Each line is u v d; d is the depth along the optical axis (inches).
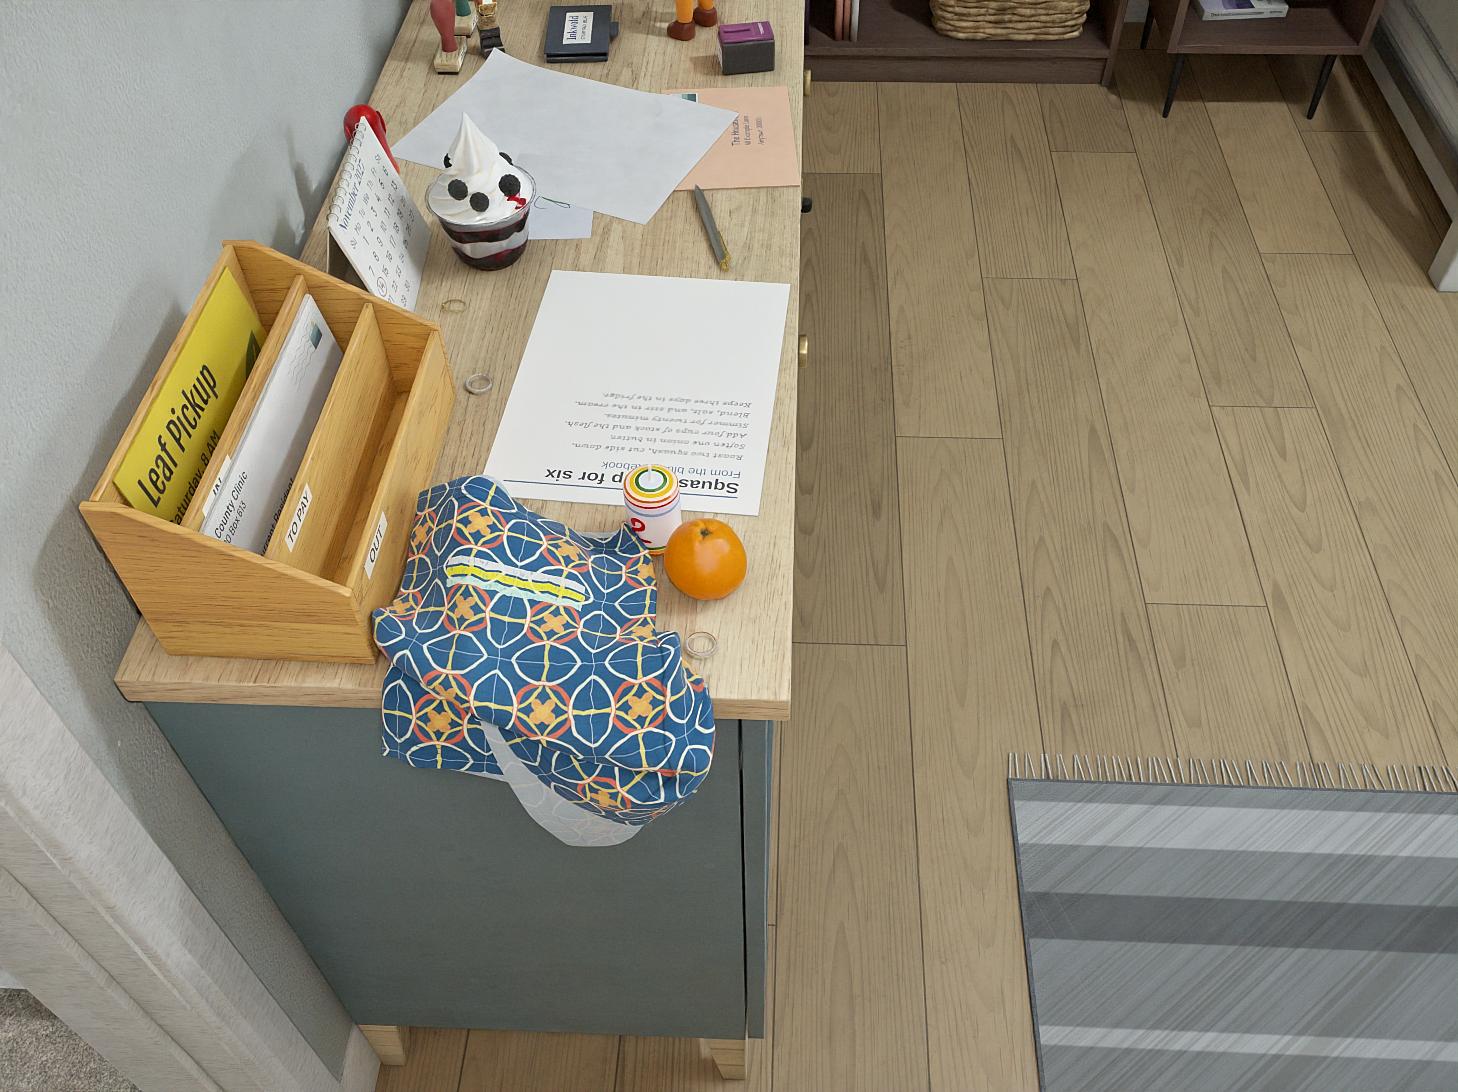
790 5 57.62
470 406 40.56
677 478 35.32
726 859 41.02
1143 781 66.97
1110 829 64.92
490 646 32.58
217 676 33.84
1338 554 76.90
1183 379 87.34
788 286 44.22
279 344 35.66
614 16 57.21
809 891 63.23
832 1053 58.05
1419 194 101.06
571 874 42.36
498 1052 58.33
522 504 37.74
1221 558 76.85
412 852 41.68
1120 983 59.71
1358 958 60.30
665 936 45.80
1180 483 80.96
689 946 46.37
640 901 43.69
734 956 46.86
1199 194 101.56
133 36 35.38
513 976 49.30
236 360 36.23
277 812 40.01
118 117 34.71
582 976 48.98
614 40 55.79
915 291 94.10
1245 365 88.17
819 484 81.42
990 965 60.62
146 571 31.50
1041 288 94.09
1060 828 65.00
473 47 55.59
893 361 89.05
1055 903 62.36
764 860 41.09
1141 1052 57.62
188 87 38.65
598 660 32.41
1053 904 62.32
